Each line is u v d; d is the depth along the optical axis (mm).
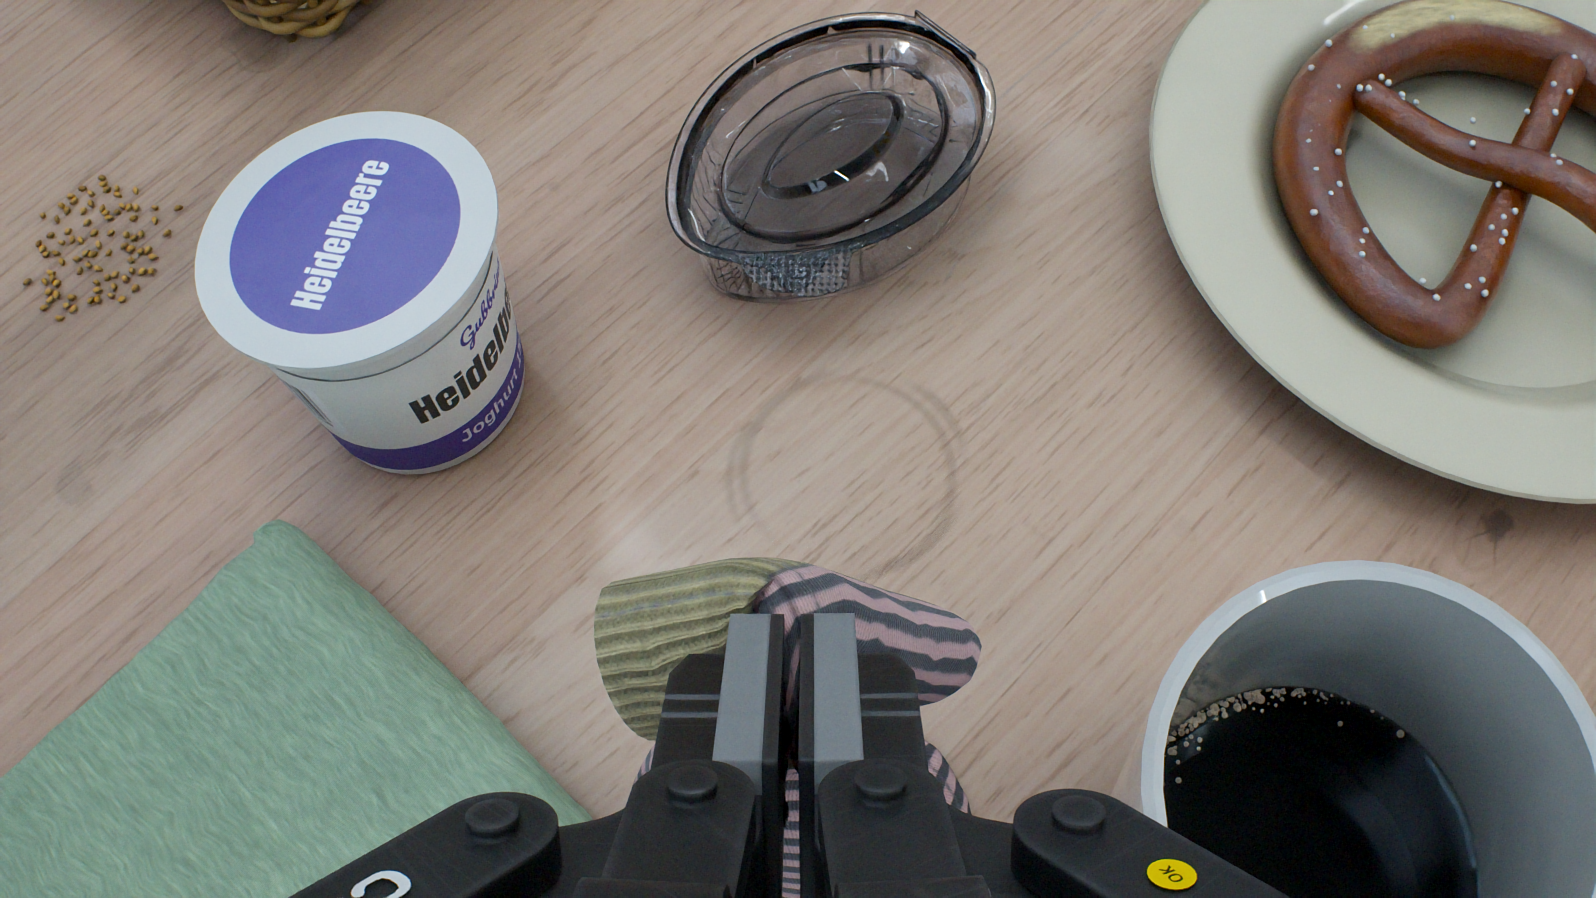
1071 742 318
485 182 315
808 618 170
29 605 347
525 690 330
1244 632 241
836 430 359
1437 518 339
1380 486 344
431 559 347
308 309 301
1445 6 382
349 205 314
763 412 362
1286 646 257
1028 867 125
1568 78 368
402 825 304
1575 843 218
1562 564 332
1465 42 382
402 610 341
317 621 322
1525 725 234
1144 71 411
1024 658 328
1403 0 401
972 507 347
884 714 157
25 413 375
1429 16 381
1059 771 315
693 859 123
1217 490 346
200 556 351
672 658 182
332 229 311
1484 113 393
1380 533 338
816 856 134
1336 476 346
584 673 332
